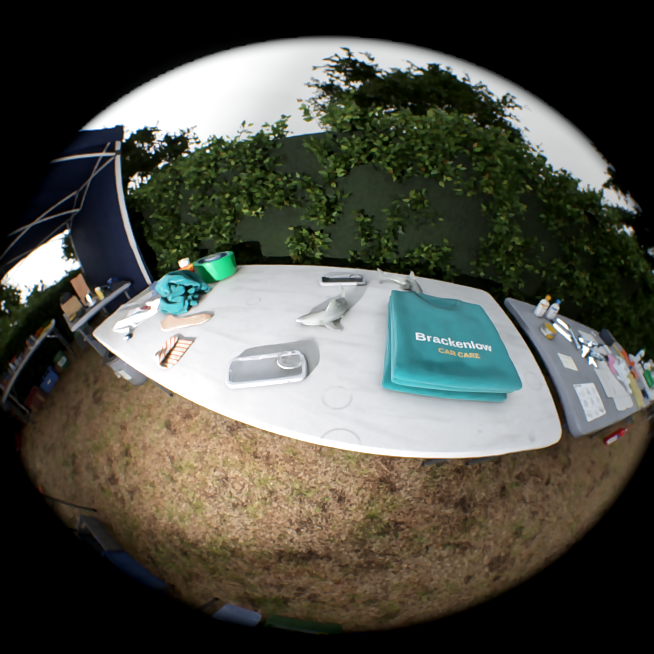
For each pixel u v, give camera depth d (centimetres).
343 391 32.9
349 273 73.9
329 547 40.1
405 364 29.5
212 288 68.4
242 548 34.3
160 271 130.1
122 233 77.9
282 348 41.4
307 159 61.6
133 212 82.0
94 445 51.0
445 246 76.8
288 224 93.1
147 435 75.9
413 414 28.5
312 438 26.1
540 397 26.1
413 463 74.8
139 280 117.5
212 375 35.1
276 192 75.6
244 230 99.7
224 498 57.3
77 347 136.2
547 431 19.2
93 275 135.9
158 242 105.1
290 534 45.7
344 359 38.8
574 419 18.1
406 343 33.5
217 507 51.9
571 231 36.3
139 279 116.4
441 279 91.7
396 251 92.2
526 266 65.7
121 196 49.7
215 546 31.2
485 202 55.4
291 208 85.3
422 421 27.3
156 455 67.0
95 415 71.8
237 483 65.6
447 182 55.5
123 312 60.4
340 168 60.3
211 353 40.1
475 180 48.7
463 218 66.8
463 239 75.1
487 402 28.3
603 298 40.3
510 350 38.8
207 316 51.4
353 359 38.8
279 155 55.9
